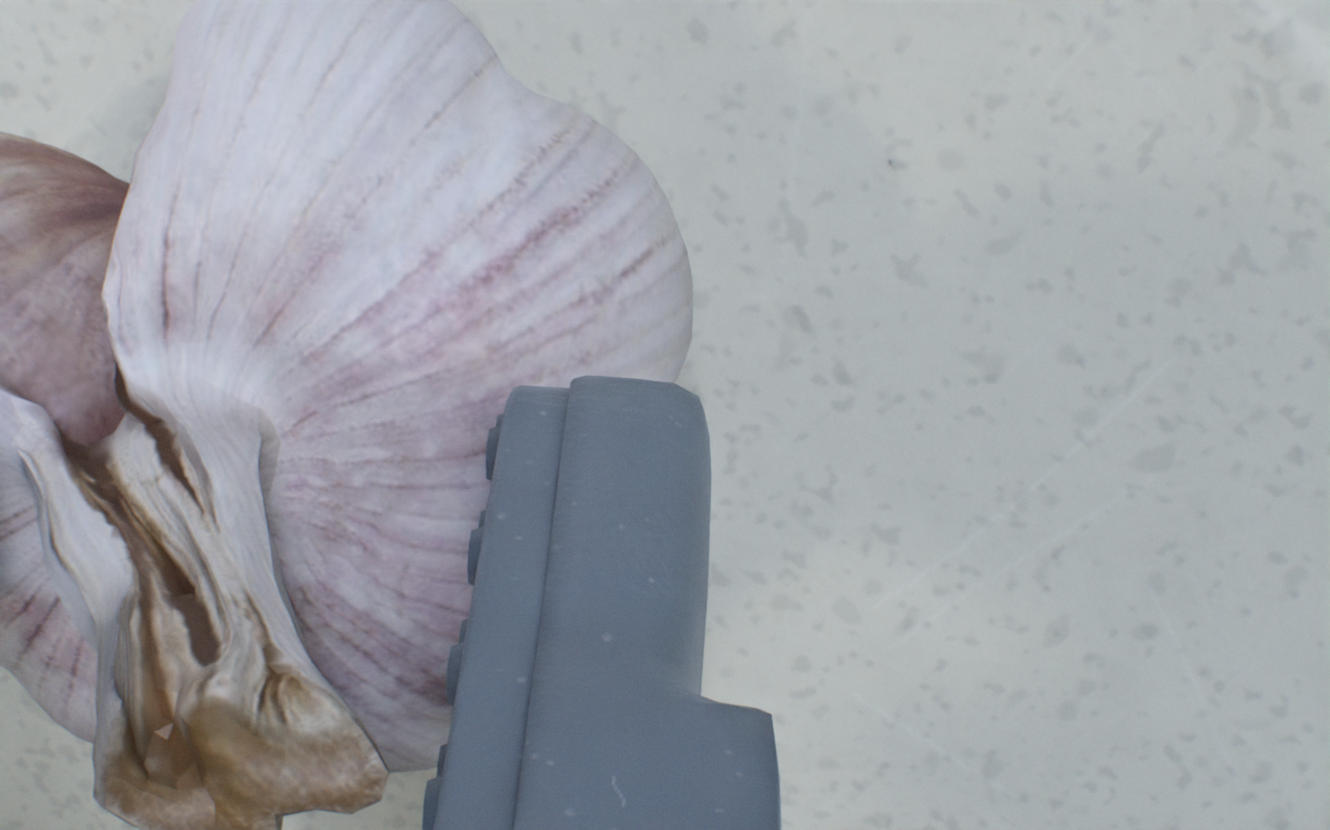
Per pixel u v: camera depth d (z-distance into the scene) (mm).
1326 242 140
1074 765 163
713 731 88
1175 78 137
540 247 121
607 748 86
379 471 121
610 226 125
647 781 85
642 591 96
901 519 156
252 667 96
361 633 125
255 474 112
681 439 106
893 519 157
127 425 120
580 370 123
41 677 134
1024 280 146
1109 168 141
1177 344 146
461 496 122
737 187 147
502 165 123
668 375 131
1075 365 148
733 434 156
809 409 154
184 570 109
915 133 142
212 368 119
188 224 116
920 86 141
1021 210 143
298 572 123
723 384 154
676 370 132
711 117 145
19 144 140
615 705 88
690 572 99
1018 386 150
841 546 158
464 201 120
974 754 165
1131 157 140
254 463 113
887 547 158
